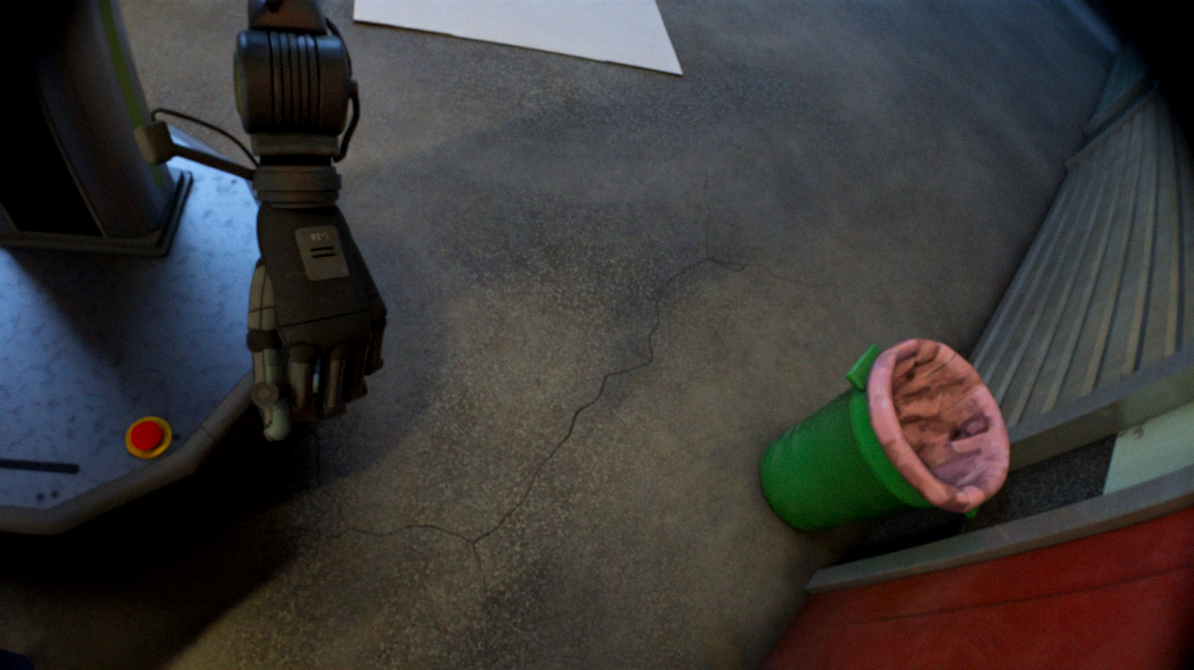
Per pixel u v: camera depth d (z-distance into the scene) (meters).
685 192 1.388
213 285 0.666
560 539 0.947
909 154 1.853
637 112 1.456
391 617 0.820
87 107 0.468
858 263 1.502
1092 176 1.935
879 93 1.969
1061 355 1.050
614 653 0.902
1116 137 2.083
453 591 0.862
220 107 1.066
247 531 0.801
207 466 0.619
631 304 1.194
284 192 0.396
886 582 0.883
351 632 0.795
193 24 1.128
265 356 0.411
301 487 0.850
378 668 0.788
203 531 0.781
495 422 0.993
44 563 0.691
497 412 1.001
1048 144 2.416
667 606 0.960
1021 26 3.191
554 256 1.180
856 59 2.026
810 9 2.082
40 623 0.661
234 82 0.365
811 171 1.604
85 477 0.541
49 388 0.559
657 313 1.207
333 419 0.906
